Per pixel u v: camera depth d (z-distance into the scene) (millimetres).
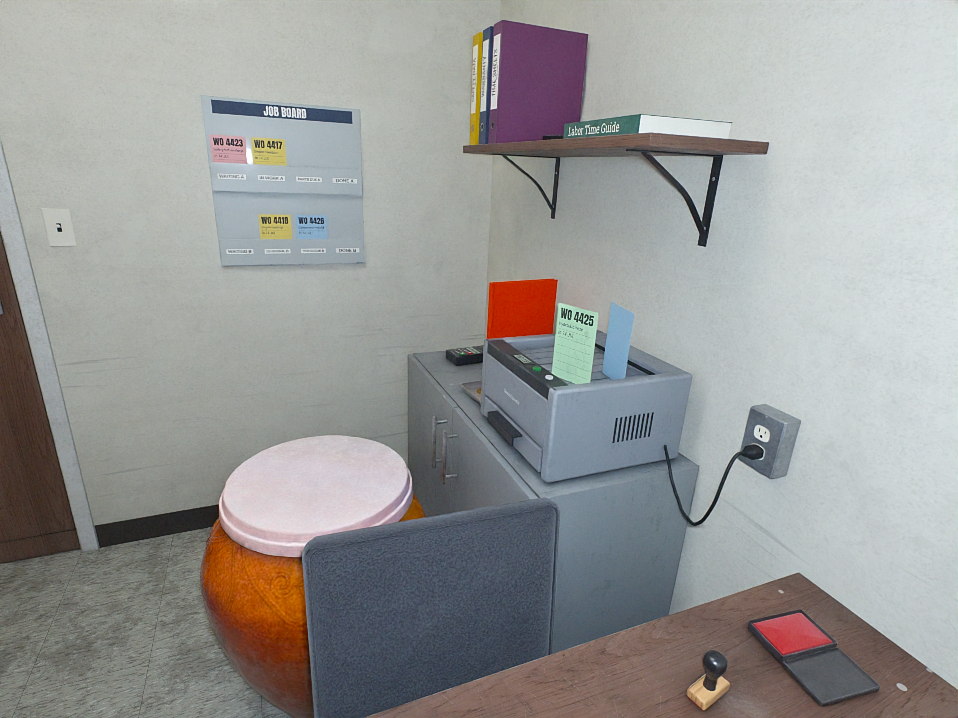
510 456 1253
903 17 801
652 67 1284
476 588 899
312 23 1769
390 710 729
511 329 1690
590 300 1609
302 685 1256
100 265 1767
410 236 2125
